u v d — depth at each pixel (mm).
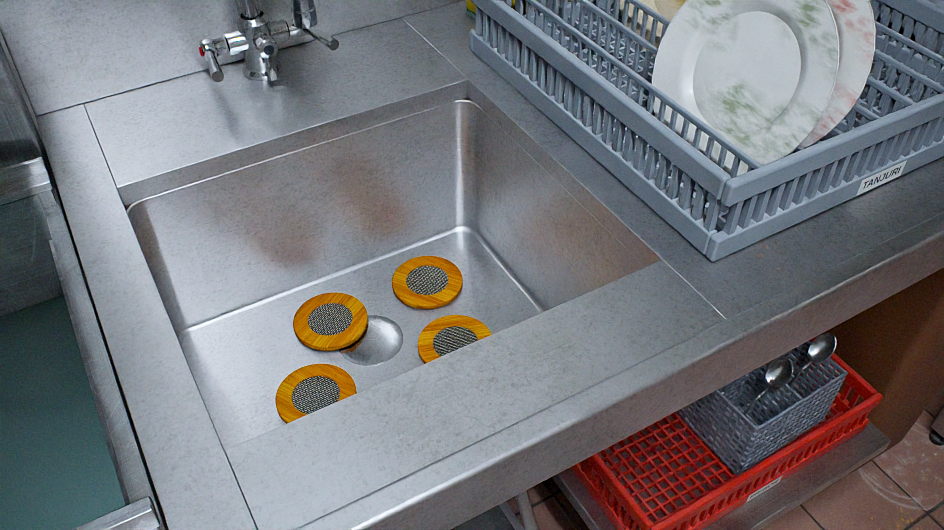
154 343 760
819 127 870
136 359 746
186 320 1100
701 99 938
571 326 775
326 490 649
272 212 1064
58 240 916
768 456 1396
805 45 832
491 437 660
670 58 960
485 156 1131
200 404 710
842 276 792
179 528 625
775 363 1344
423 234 1232
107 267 834
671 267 833
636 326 775
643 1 1130
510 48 1057
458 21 1211
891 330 1393
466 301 1149
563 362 744
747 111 892
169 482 654
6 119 923
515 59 1050
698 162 801
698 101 941
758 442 1316
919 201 909
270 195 1046
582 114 1019
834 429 1349
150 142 992
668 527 1218
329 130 1031
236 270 1092
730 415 1320
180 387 723
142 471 701
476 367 740
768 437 1329
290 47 1157
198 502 641
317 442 682
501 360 745
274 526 626
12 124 930
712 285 814
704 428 1398
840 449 1420
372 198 1137
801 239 863
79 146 987
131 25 1026
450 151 1157
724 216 875
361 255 1193
